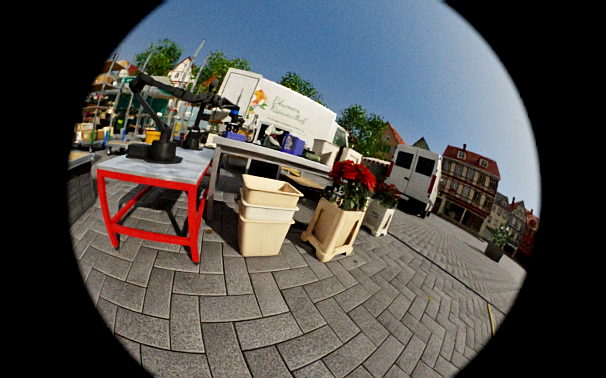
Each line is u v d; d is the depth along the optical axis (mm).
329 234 776
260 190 527
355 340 311
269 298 443
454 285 614
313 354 250
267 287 493
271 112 4064
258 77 3218
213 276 434
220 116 3278
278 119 4265
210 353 154
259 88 3551
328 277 661
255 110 3804
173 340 123
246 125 2087
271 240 647
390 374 133
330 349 273
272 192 554
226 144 651
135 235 260
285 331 322
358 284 640
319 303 480
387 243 1287
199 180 422
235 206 1090
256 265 593
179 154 584
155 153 347
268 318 355
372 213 1486
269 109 3993
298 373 175
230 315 312
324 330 352
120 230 211
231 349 198
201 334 200
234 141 667
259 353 218
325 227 842
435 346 173
